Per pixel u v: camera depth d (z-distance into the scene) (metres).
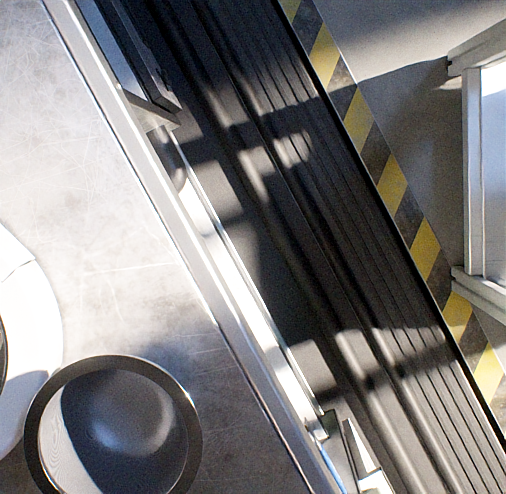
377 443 1.443
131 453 0.452
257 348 0.456
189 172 1.390
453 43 1.382
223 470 0.459
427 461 1.446
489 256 1.261
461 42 1.381
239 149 1.381
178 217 0.446
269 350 1.296
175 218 0.446
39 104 0.441
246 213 1.408
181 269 0.449
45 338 0.416
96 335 0.452
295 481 0.459
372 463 1.397
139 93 1.049
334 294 1.420
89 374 0.442
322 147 1.401
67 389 0.433
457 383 1.437
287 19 1.380
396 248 1.417
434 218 1.408
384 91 1.389
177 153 1.226
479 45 1.176
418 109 1.391
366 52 1.383
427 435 1.433
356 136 1.394
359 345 1.427
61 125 0.442
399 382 1.425
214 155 1.399
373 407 1.419
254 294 1.408
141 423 0.455
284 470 0.459
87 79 0.440
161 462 0.442
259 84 1.392
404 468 1.429
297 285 1.412
